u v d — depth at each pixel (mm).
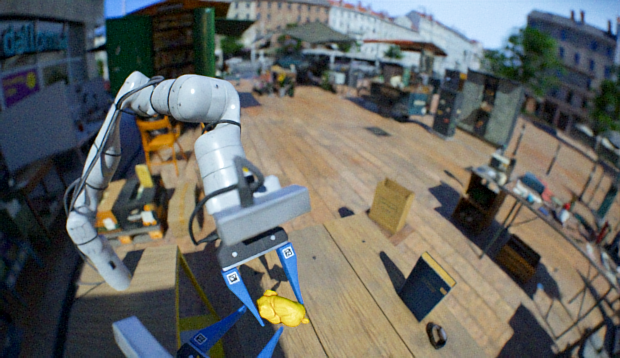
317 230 893
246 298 266
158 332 446
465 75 5189
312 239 848
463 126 5350
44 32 1893
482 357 398
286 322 277
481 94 4552
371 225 931
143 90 390
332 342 506
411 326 536
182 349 188
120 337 99
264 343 491
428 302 507
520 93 3549
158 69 3138
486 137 4713
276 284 664
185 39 3037
